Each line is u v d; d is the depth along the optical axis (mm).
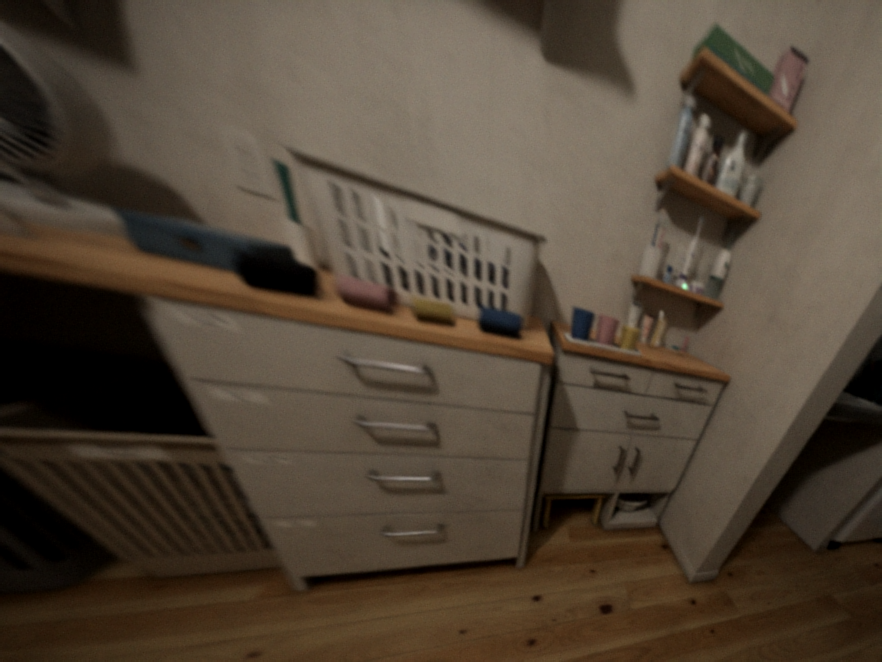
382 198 537
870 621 1261
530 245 647
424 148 744
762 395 916
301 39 610
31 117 465
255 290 473
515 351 611
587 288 1043
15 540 603
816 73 814
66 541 701
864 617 1272
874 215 656
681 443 1157
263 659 675
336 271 581
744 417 980
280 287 485
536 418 735
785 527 1731
